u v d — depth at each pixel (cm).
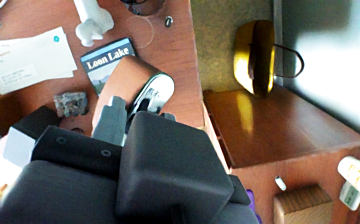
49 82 53.9
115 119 13.3
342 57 73.5
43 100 55.7
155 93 16.5
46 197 5.7
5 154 45.8
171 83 17.4
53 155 7.3
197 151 7.4
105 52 50.5
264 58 116.4
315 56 90.4
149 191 5.8
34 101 55.6
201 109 59.0
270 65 107.0
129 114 16.8
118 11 48.6
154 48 52.3
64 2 47.0
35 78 53.0
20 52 50.2
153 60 53.4
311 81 97.1
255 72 131.4
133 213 6.1
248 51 105.1
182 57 53.5
